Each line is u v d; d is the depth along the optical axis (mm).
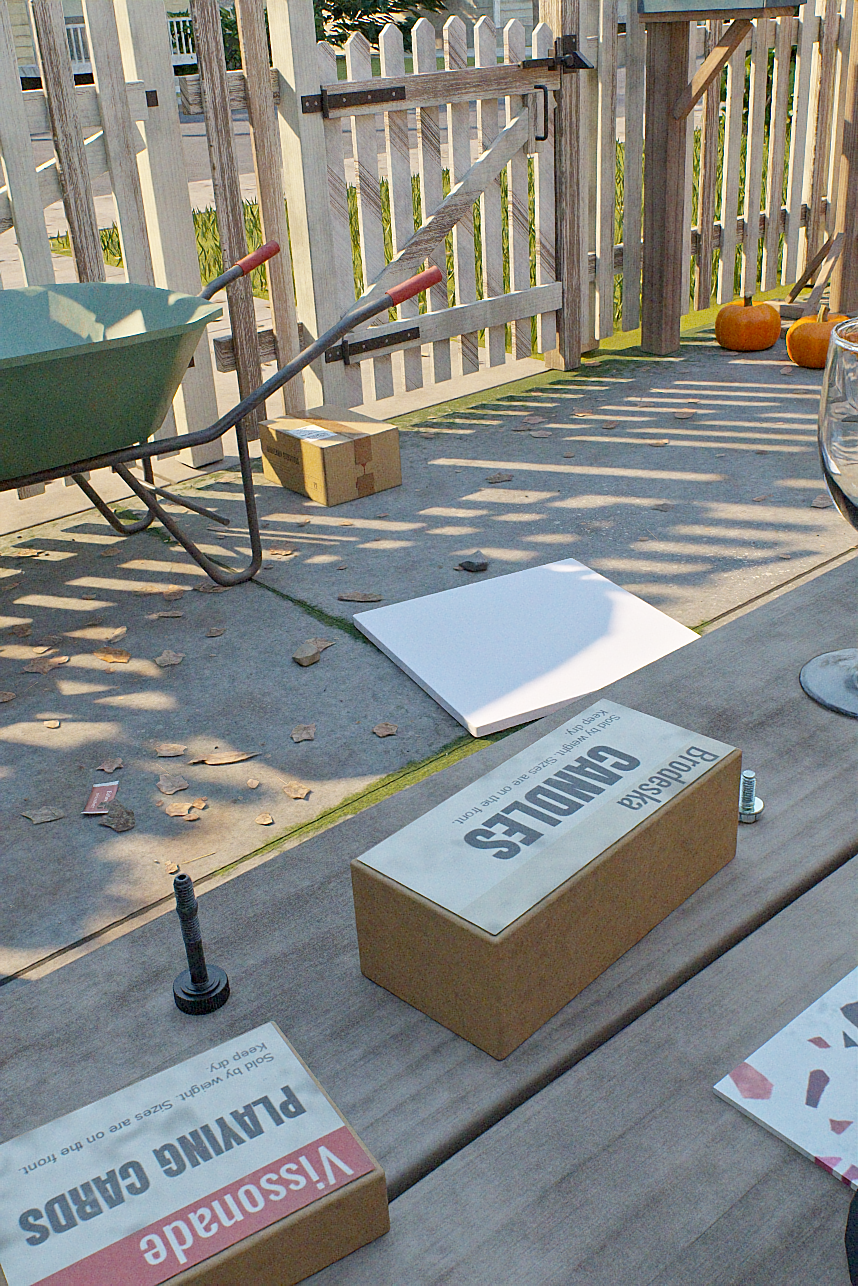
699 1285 308
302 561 2784
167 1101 340
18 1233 305
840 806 481
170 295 2624
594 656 2263
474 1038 380
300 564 2770
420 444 3465
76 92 2838
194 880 1785
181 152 3086
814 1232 319
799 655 589
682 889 432
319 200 3252
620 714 461
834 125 4638
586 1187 335
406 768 2013
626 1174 338
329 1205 310
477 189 3578
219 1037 391
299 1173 316
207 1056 353
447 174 8530
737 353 4103
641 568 2649
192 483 3284
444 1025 389
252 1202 309
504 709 2114
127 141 2926
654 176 3926
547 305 3893
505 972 363
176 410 3349
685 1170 338
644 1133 349
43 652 2455
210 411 3362
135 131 2956
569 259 3894
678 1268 312
